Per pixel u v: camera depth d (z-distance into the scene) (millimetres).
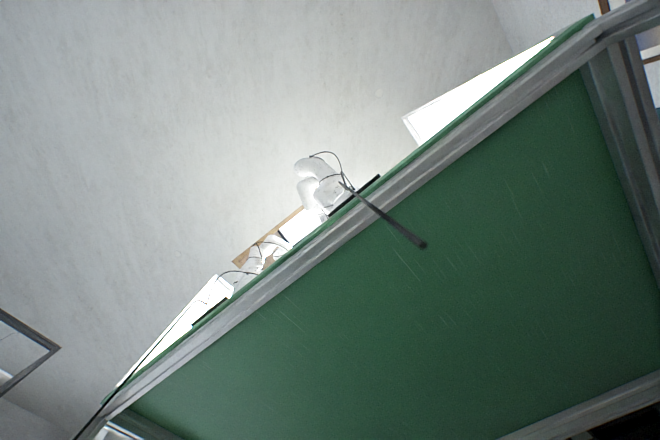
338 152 2021
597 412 648
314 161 825
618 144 405
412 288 528
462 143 384
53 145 1967
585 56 334
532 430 704
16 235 2256
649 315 566
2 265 2372
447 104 782
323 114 1911
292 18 1682
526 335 584
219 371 614
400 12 1678
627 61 341
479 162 429
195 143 1978
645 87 350
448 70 1812
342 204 513
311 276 512
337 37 1726
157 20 1675
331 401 664
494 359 613
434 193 449
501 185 445
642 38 1183
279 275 460
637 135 374
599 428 751
